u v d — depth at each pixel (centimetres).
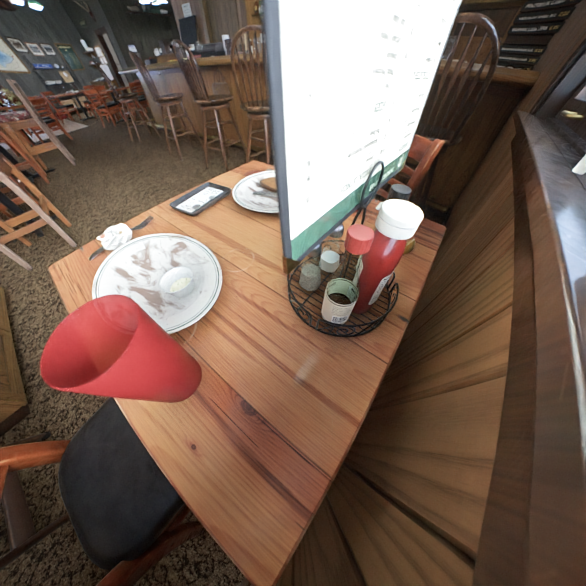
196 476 21.1
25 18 504.1
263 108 148.6
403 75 14.7
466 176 156.9
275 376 28.3
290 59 6.9
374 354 30.4
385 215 20.4
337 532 29.5
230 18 297.7
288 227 12.8
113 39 490.1
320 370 28.9
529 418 12.5
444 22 15.5
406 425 32.5
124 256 40.2
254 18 287.5
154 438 23.2
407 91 16.9
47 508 63.4
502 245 36.3
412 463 24.5
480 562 9.8
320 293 37.3
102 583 28.0
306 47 7.1
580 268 11.5
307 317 34.2
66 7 524.5
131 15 481.0
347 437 23.9
